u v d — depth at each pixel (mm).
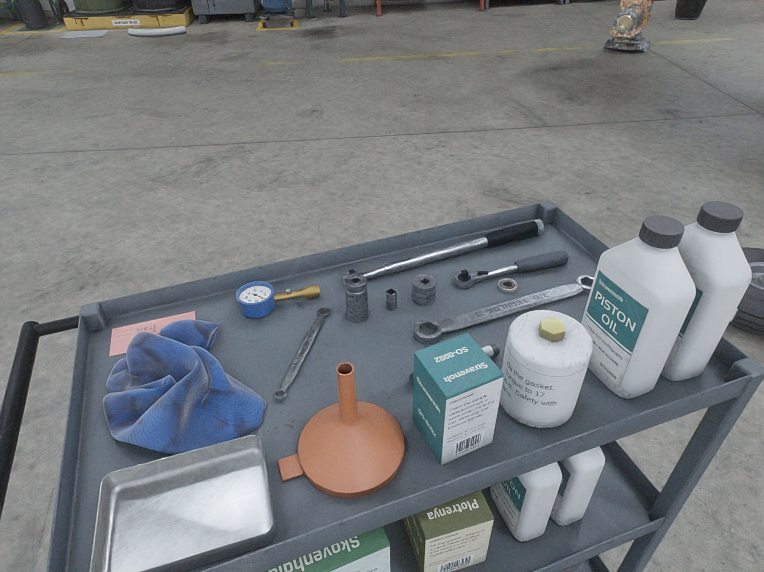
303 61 4829
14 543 1422
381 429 602
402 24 5816
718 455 1567
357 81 4347
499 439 627
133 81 4489
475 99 3944
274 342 766
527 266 865
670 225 569
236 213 2738
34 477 1573
